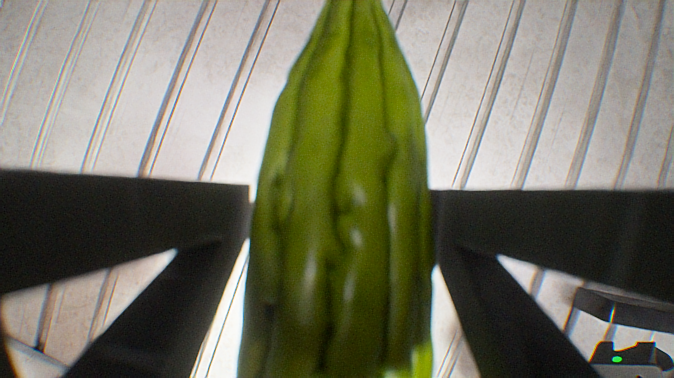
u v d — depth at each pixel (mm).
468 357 417
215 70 397
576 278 50
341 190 86
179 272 81
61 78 392
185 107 396
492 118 413
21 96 386
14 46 384
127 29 391
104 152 393
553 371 65
